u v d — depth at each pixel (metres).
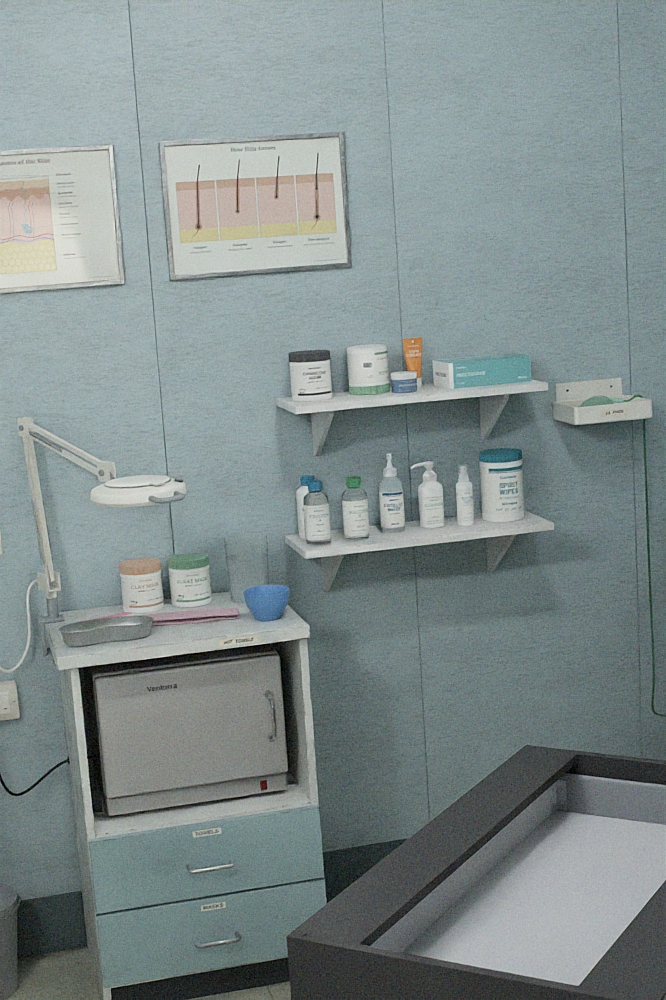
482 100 3.880
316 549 3.731
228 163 3.743
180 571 3.741
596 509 4.124
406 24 3.804
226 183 3.749
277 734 3.607
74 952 3.926
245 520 3.894
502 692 4.138
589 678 4.195
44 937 3.922
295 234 3.809
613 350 4.067
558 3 3.890
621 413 3.930
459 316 3.951
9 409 3.711
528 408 4.034
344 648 4.010
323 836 4.074
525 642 4.132
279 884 3.614
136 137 3.688
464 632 4.085
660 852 2.504
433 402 3.968
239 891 3.590
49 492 3.764
